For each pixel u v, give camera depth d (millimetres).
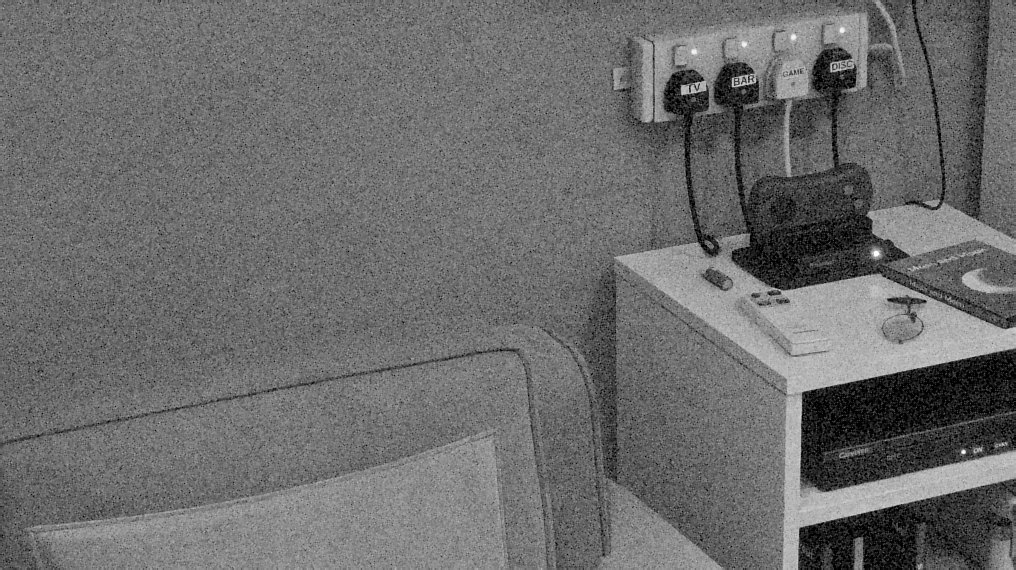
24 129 2418
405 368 2182
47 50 2401
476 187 2644
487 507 2137
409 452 2168
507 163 2650
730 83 2665
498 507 2153
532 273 2708
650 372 2685
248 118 2511
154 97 2462
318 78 2528
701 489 2615
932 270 2619
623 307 2723
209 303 2560
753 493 2503
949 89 2857
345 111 2552
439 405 2180
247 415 2114
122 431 2079
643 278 2658
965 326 2506
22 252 2458
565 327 2748
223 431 2103
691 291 2615
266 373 2149
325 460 2136
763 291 2564
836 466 2486
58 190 2452
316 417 2133
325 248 2594
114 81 2440
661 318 2637
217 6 2458
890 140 2846
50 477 2050
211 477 2098
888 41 2801
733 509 2552
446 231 2647
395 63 2558
